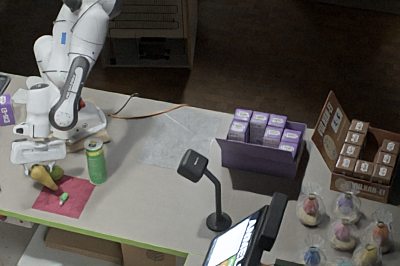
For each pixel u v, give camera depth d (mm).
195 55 5158
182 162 2747
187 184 3085
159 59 5109
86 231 2954
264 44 5213
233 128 3122
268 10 5468
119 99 3436
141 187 3082
